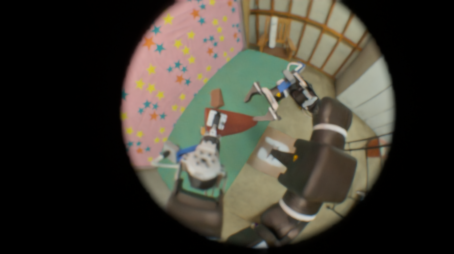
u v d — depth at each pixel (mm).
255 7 1164
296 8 939
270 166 744
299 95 328
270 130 881
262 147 808
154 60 240
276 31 1344
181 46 354
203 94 696
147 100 290
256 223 697
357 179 811
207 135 192
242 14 532
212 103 600
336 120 155
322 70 1871
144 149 299
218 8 353
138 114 242
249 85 717
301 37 1448
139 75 188
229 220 720
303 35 1431
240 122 368
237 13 514
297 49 1777
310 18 995
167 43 257
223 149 527
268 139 837
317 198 76
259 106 642
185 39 346
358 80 894
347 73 1262
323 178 88
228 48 747
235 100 664
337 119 154
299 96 328
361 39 603
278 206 121
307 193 83
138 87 205
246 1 990
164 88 389
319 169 97
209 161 113
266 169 733
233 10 459
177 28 249
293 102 1532
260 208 853
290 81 228
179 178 88
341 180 81
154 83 304
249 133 569
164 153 88
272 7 1079
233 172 470
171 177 400
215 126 209
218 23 463
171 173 416
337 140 131
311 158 127
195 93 689
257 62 837
